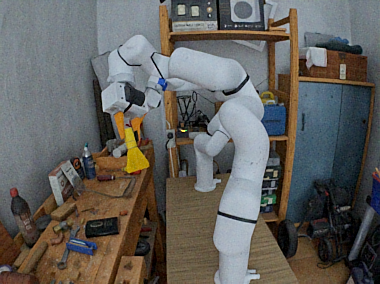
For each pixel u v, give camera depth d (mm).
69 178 1050
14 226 802
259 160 562
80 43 1495
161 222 2278
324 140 1773
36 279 534
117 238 796
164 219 2019
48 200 1005
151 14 1767
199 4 1366
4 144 782
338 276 1444
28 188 941
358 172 1910
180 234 1032
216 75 544
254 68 1946
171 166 1686
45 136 1114
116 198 1052
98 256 708
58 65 1225
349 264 1466
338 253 1665
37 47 982
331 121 1717
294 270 1590
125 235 839
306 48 1556
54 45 1147
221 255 710
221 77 545
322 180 1786
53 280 582
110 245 761
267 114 1610
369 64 1637
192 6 1370
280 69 1948
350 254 1478
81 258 693
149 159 1460
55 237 783
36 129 1030
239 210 534
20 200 729
